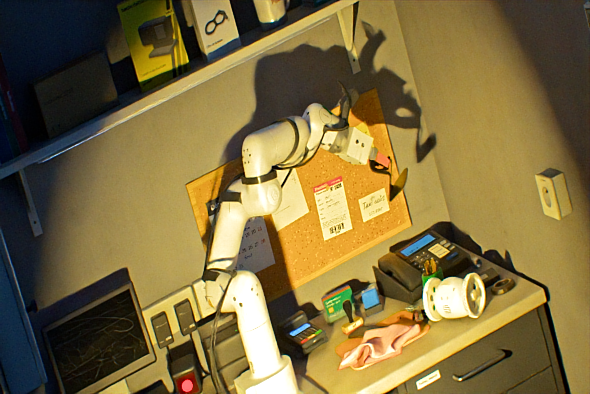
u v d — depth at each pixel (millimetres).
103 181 3733
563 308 3359
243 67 3805
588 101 2869
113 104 3533
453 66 3591
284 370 3330
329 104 3881
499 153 3460
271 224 3856
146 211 3773
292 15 3710
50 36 3659
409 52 3905
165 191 3781
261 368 3333
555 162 3134
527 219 3411
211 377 3705
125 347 3567
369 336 3548
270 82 3829
